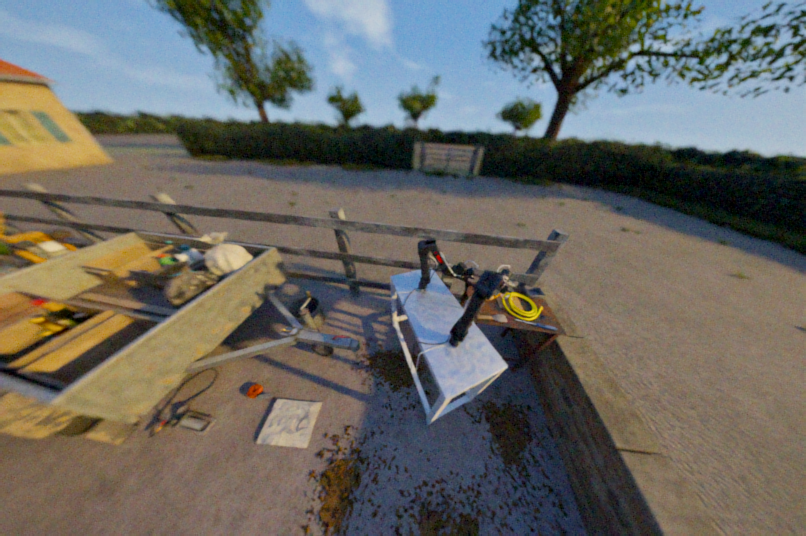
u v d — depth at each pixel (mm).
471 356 865
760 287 2607
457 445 1098
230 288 1162
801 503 886
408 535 826
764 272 2986
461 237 1367
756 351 1695
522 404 1284
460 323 834
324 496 910
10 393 789
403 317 1720
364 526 842
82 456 948
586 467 903
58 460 924
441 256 987
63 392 599
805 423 1197
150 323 989
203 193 5071
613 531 741
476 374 798
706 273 2866
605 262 2996
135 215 3659
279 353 1510
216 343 1121
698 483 974
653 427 1195
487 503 914
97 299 1246
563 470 1019
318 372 1406
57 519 772
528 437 1134
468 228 3876
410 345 1629
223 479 933
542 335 1383
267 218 1507
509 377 1439
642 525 652
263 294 1420
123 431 1034
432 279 1327
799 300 2383
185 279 1017
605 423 839
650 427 1195
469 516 877
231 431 1094
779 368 1550
